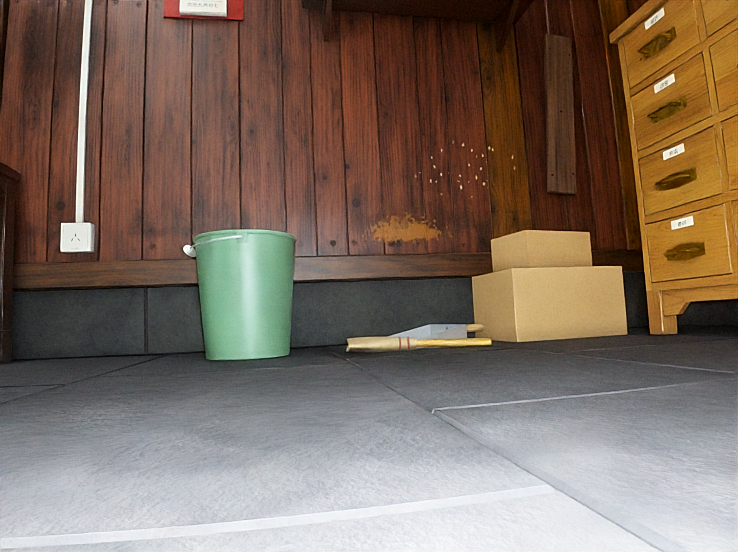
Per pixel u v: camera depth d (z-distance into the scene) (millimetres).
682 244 1163
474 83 1685
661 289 1237
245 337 1089
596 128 1758
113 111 1458
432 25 1679
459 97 1669
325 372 762
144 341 1413
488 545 168
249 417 423
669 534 166
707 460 242
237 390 597
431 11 1645
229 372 821
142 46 1493
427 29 1674
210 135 1505
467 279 1609
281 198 1525
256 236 1102
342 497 223
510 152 1683
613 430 317
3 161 1386
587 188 1725
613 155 1759
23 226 1380
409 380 629
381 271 1535
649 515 183
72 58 1450
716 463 236
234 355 1087
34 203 1392
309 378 692
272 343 1120
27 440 352
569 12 1790
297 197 1535
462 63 1684
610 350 895
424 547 170
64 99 1435
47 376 848
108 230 1423
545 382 550
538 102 1724
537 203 1682
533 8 1762
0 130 1393
